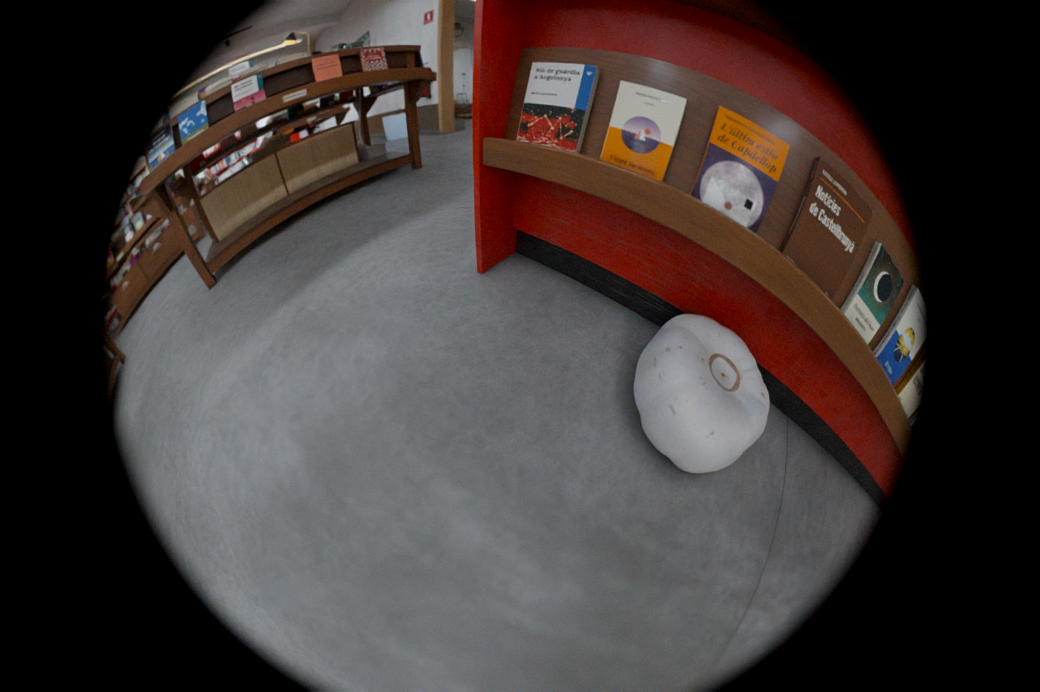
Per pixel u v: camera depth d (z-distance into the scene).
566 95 0.298
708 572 0.209
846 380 0.207
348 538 0.249
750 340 0.394
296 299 0.569
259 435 0.317
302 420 0.363
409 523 0.287
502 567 0.257
